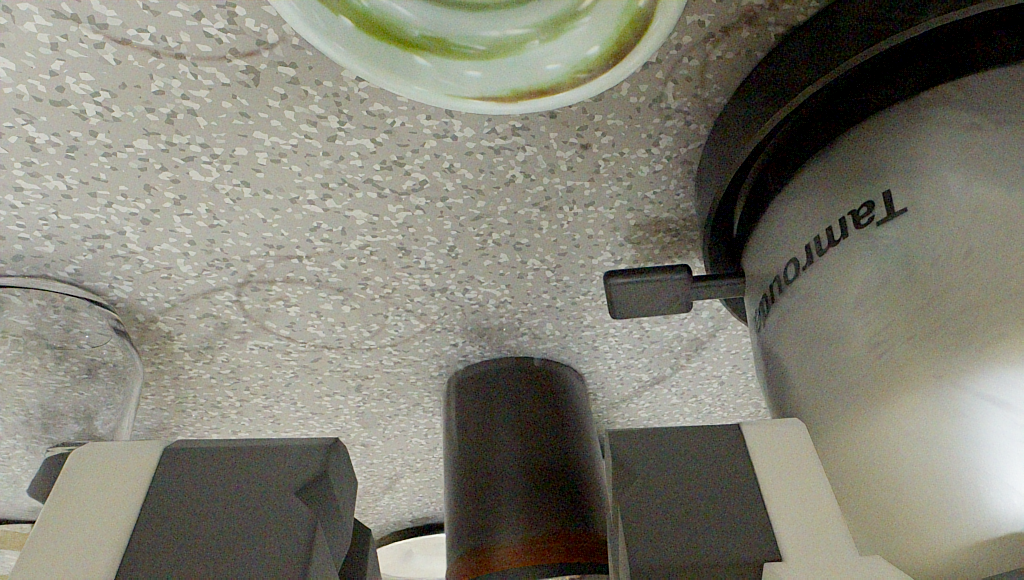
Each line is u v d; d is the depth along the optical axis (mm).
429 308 362
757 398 506
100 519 51
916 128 249
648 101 278
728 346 440
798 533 58
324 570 54
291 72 244
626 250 349
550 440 402
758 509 59
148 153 261
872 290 253
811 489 61
